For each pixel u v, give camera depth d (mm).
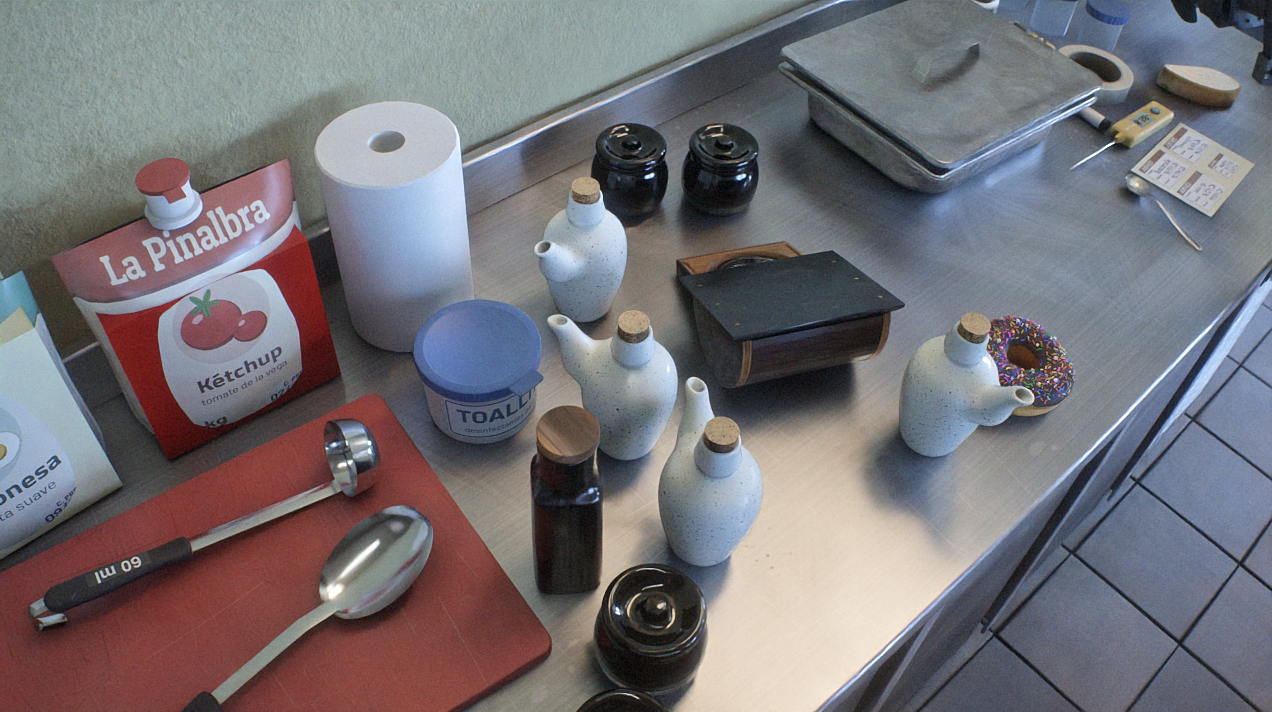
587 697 742
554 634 774
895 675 1057
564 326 811
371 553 784
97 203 798
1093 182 1185
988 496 877
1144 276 1079
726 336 893
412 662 736
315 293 843
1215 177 1211
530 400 883
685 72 1176
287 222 801
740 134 1080
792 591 808
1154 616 1757
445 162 824
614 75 1139
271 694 713
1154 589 1794
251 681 718
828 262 972
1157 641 1724
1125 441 1356
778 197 1129
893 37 1215
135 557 746
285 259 798
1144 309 1044
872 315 888
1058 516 1329
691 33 1182
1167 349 1007
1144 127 1240
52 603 709
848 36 1210
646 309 1004
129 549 782
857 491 874
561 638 772
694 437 774
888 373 965
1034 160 1206
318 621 737
